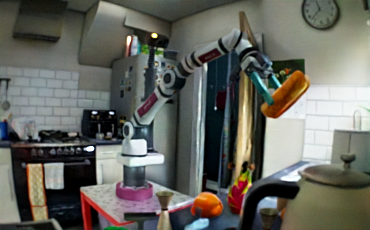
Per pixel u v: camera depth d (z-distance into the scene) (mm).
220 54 730
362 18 1241
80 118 2712
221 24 2521
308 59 1594
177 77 825
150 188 991
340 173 237
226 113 1835
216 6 2551
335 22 1407
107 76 2960
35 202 1722
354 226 195
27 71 2177
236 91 3495
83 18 2627
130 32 2794
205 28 2688
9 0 1858
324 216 215
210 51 731
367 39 1236
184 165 2902
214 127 3780
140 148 985
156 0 2437
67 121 2588
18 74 2098
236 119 3491
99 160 2309
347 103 1378
